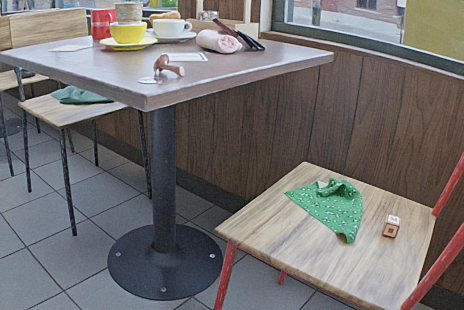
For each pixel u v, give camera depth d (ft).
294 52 2.978
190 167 5.404
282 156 4.181
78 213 4.969
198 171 5.305
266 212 2.411
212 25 3.419
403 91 2.936
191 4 4.429
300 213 2.394
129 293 3.651
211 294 3.665
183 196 5.451
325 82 3.509
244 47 2.926
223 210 5.124
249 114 4.343
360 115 3.335
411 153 3.030
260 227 2.258
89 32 6.262
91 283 3.752
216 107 4.685
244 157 4.604
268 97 4.074
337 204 2.473
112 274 3.876
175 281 3.781
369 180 3.453
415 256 1.895
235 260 4.163
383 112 3.143
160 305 3.512
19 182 5.684
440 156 2.801
